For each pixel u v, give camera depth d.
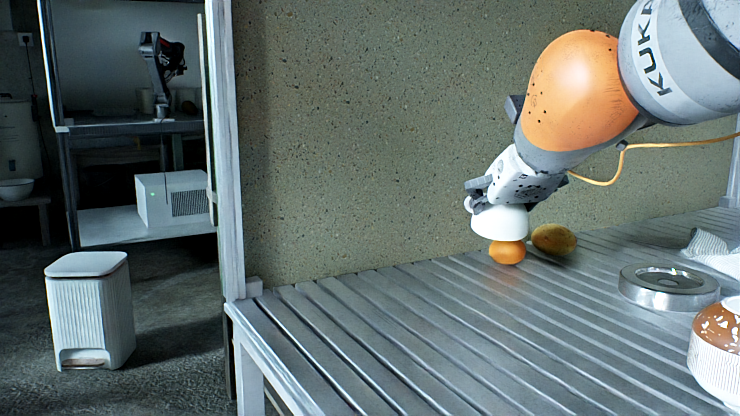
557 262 1.193
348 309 0.989
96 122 3.050
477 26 1.147
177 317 2.805
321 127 1.039
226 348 2.095
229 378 2.106
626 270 1.047
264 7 0.950
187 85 4.012
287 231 1.050
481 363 0.796
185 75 3.992
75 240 3.030
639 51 0.539
